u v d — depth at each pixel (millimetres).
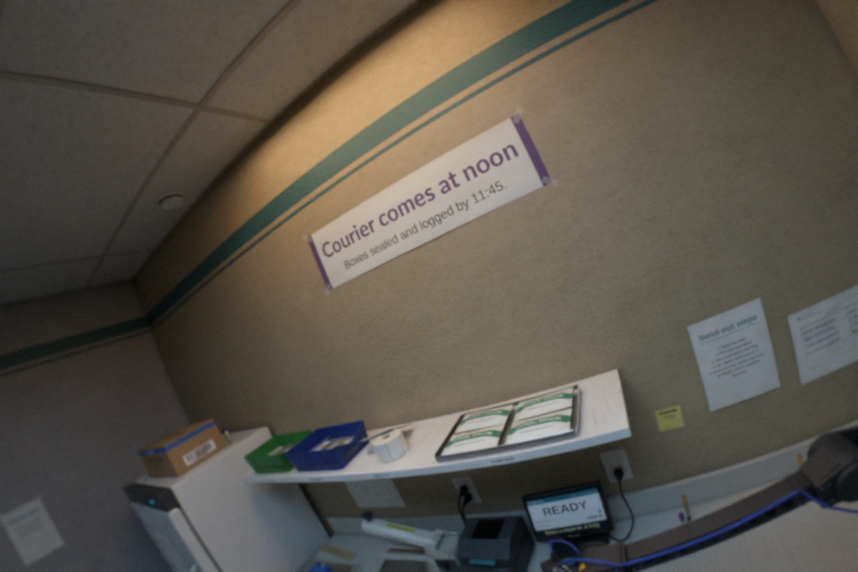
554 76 861
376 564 1206
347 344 1287
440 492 1239
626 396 918
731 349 777
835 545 458
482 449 797
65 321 1536
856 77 526
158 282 1843
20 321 1312
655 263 839
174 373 1947
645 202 826
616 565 391
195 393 1867
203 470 1213
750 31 628
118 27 562
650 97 773
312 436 1266
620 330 902
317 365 1371
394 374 1224
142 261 1833
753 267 732
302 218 1279
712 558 644
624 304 888
